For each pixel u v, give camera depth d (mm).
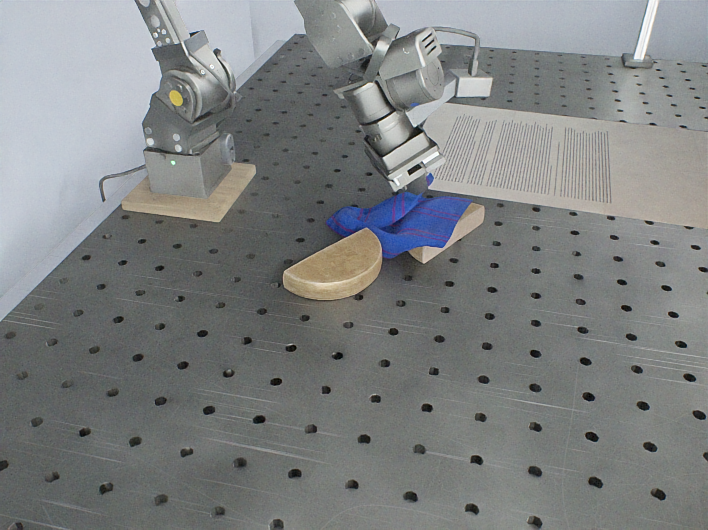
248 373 666
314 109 1225
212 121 883
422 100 708
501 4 1850
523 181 997
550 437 600
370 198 955
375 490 554
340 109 1225
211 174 928
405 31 1953
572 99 1266
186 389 648
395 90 706
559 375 664
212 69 830
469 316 739
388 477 565
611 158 1060
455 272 807
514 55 1480
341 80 754
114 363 678
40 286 784
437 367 673
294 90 1304
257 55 2101
